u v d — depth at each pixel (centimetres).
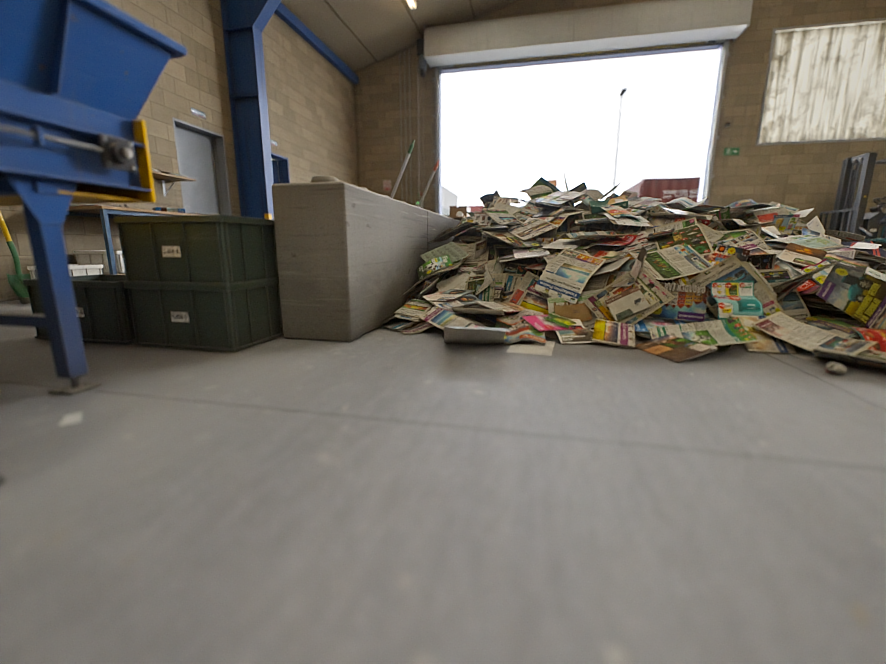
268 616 55.2
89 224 427.5
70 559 65.1
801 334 195.2
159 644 51.3
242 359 179.3
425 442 104.1
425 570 63.1
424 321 246.5
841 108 822.0
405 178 1033.1
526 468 92.1
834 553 66.8
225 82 601.6
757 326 199.5
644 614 55.7
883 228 804.5
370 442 104.1
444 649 50.8
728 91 851.2
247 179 641.0
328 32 836.0
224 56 597.4
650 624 54.2
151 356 183.7
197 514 76.1
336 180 213.7
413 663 49.1
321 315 210.5
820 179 847.1
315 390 141.2
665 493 82.9
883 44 789.0
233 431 110.0
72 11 121.6
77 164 134.6
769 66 827.8
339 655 50.0
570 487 84.9
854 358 164.5
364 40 895.5
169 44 147.9
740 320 210.2
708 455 98.1
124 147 141.2
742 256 245.8
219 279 184.3
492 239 334.5
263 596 58.4
